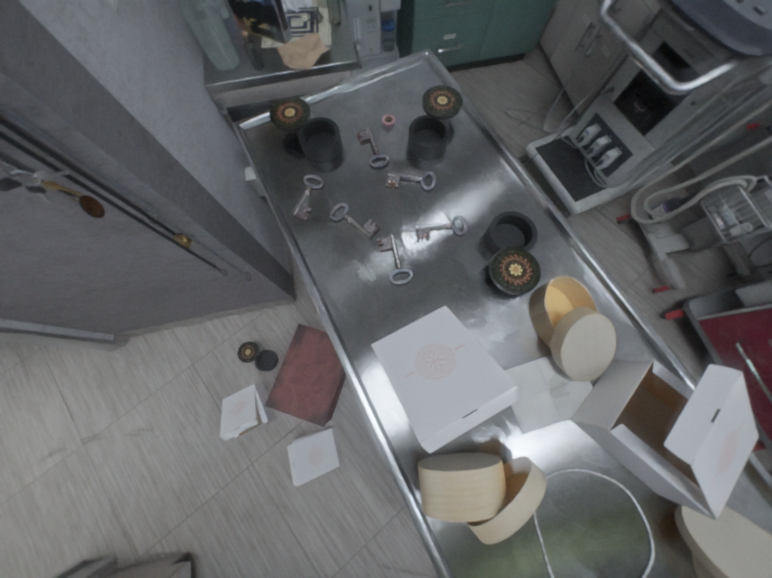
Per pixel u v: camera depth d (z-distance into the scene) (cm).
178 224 73.6
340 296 64.1
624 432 46.0
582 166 155.5
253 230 114.5
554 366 59.1
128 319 128.1
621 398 49.3
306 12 104.7
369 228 67.9
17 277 80.2
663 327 149.7
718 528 46.6
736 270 150.3
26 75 40.2
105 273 88.1
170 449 134.7
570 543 50.5
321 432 124.8
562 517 51.6
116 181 57.0
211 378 144.0
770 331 110.4
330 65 97.2
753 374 119.0
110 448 135.0
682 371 57.4
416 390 42.3
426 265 66.0
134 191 60.4
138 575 112.2
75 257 77.4
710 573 46.8
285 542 123.7
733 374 39.4
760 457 131.8
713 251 162.1
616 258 161.4
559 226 68.1
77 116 46.8
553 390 57.8
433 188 72.0
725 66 79.3
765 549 43.9
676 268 145.7
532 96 197.1
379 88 82.0
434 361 45.0
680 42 105.8
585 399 57.1
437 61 83.2
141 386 143.1
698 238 145.9
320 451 121.6
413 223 69.2
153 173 62.3
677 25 105.2
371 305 63.4
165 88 73.8
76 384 143.7
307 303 155.1
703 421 37.9
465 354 44.5
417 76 83.4
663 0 90.2
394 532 124.5
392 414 56.9
